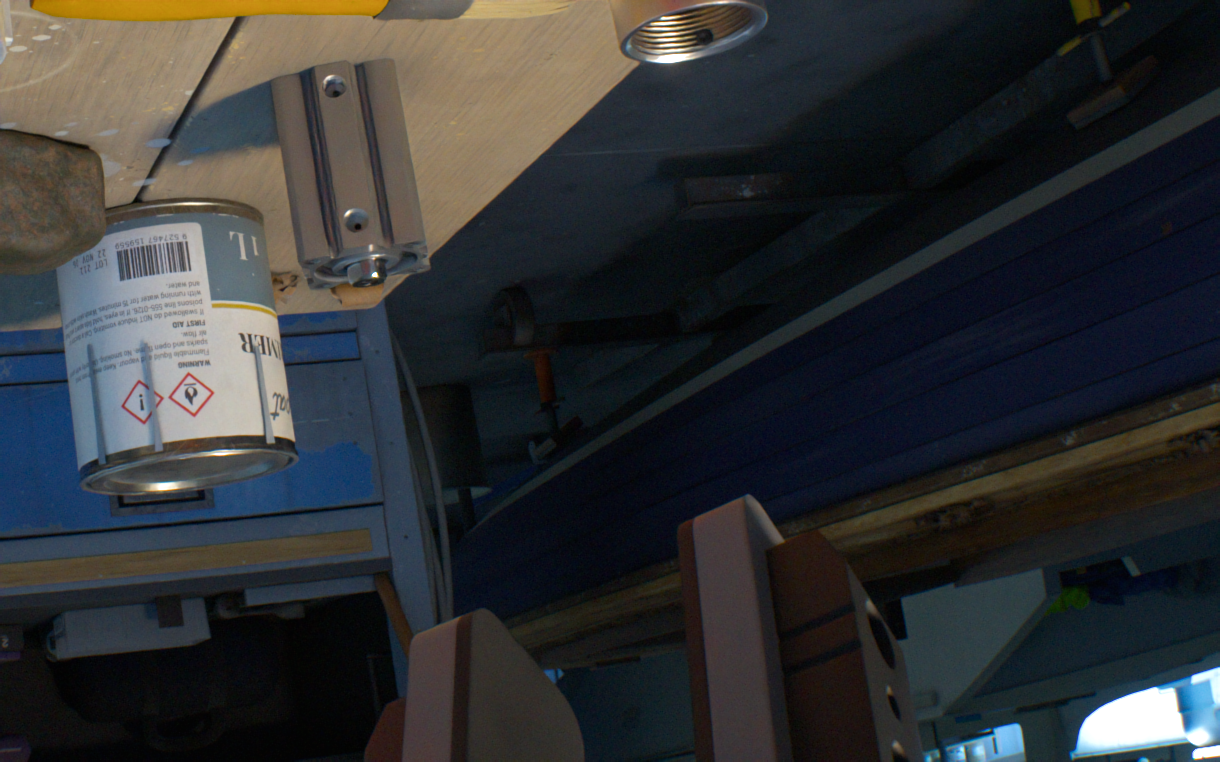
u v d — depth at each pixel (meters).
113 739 3.529
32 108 0.754
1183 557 6.138
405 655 2.776
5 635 3.000
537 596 3.807
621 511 3.362
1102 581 6.624
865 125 3.677
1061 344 2.120
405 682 2.871
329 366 2.999
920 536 2.591
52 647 3.070
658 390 3.661
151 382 0.858
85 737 3.519
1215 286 1.877
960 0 3.047
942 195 3.641
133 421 0.858
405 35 0.729
